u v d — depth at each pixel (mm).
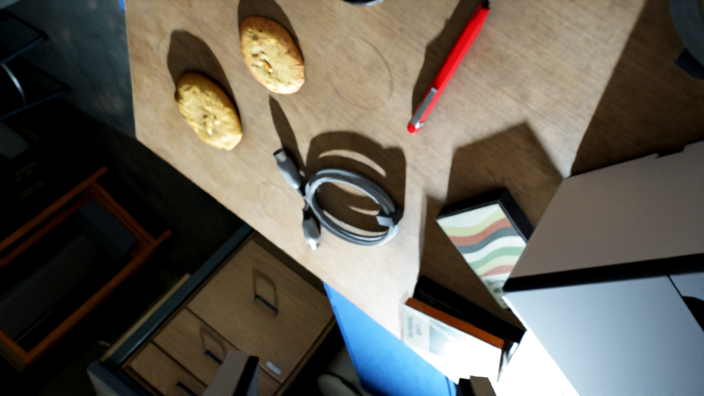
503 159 430
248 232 2276
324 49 463
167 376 1922
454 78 409
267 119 564
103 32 2189
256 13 481
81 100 2661
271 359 2033
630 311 298
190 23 538
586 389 359
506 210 440
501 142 421
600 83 352
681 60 281
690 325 282
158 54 600
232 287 2137
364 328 1799
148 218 3112
